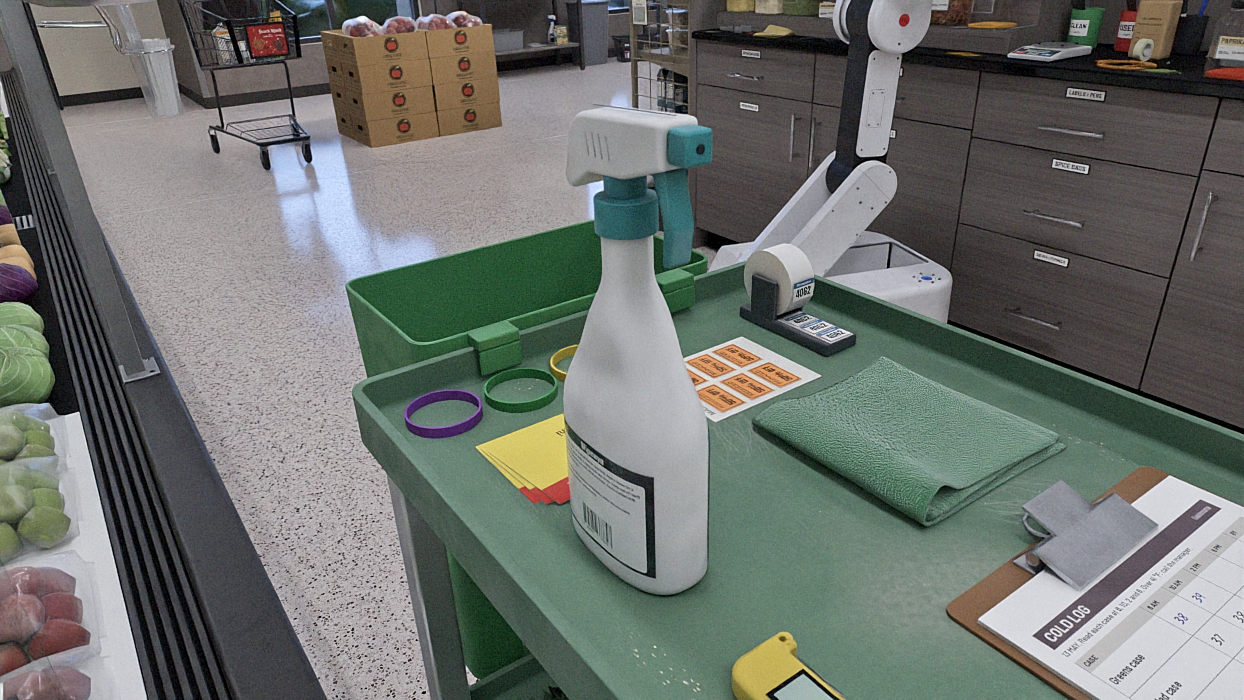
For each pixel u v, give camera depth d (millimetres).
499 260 936
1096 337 2283
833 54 2739
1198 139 1946
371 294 861
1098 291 2242
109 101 7835
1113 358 2261
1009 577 481
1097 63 2123
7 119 5258
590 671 401
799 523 536
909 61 2479
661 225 3852
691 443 437
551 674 450
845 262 2530
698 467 445
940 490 548
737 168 3271
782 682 401
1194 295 2050
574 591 487
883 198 2238
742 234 3360
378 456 637
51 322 2317
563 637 418
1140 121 2037
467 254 910
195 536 1361
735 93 3160
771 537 524
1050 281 2345
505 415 670
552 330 755
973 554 504
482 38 5844
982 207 2452
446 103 5857
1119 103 2064
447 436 643
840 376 709
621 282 426
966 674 424
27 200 3489
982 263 2505
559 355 750
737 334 789
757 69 3031
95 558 1405
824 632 452
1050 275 2340
